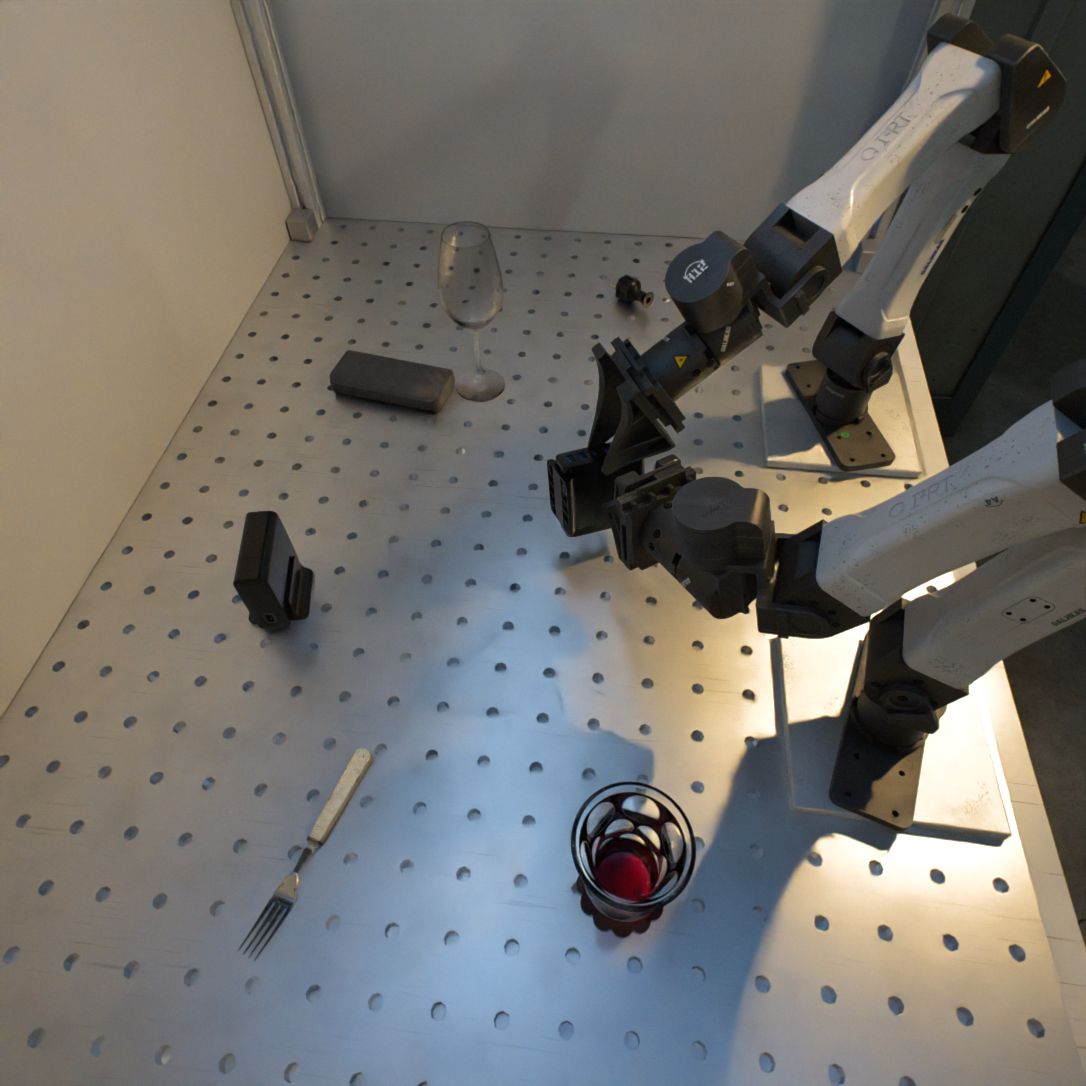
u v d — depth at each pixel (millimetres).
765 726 750
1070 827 1372
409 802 709
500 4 1055
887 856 675
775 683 778
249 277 1172
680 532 584
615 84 1115
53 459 804
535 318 1158
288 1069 595
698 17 1038
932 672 597
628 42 1071
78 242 814
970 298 1663
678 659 797
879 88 1079
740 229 1263
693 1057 599
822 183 687
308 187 1261
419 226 1320
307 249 1280
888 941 635
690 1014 605
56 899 665
